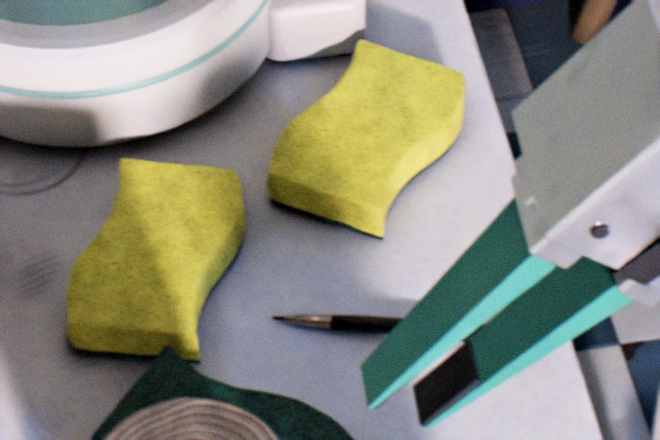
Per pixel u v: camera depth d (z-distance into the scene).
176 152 1.073
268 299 0.998
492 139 1.063
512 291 0.665
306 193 1.020
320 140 1.036
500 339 0.705
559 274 0.692
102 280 0.980
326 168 1.022
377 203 1.003
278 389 0.960
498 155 1.055
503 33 2.343
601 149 0.616
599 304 0.673
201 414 0.774
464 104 1.082
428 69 1.066
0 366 0.982
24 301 1.009
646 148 0.599
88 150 1.079
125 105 1.047
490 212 1.027
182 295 0.970
